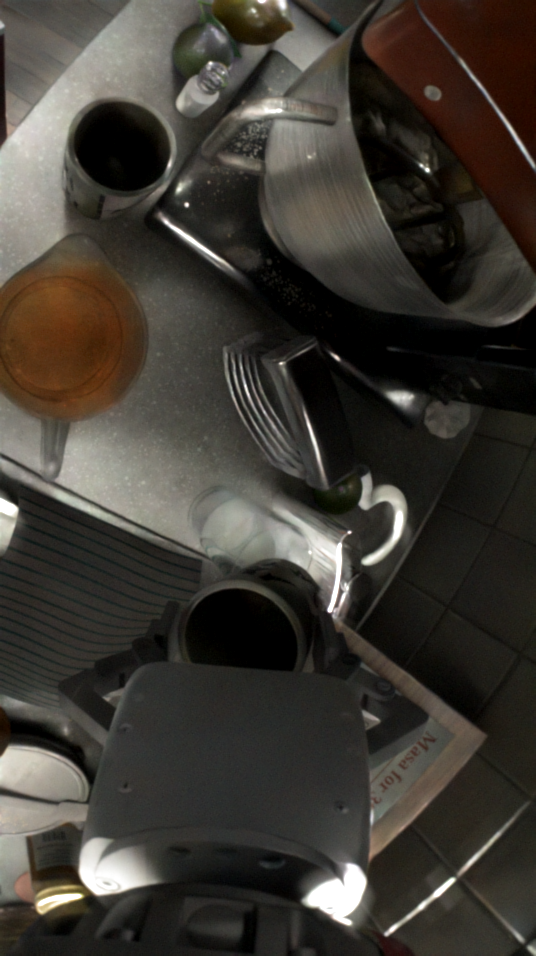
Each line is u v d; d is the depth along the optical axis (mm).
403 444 513
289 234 285
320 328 394
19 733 412
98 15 1068
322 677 172
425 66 125
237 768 121
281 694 161
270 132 266
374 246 220
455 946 198
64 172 296
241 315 418
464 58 111
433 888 265
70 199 326
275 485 465
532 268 185
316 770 119
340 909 82
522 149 129
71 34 1061
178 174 335
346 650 208
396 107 293
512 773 289
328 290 390
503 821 263
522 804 260
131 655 211
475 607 431
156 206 335
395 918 266
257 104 190
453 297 306
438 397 385
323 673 184
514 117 119
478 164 153
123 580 400
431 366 388
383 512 524
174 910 60
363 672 189
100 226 365
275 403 447
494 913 199
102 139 320
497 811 275
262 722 144
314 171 227
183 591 433
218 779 117
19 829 420
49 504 389
